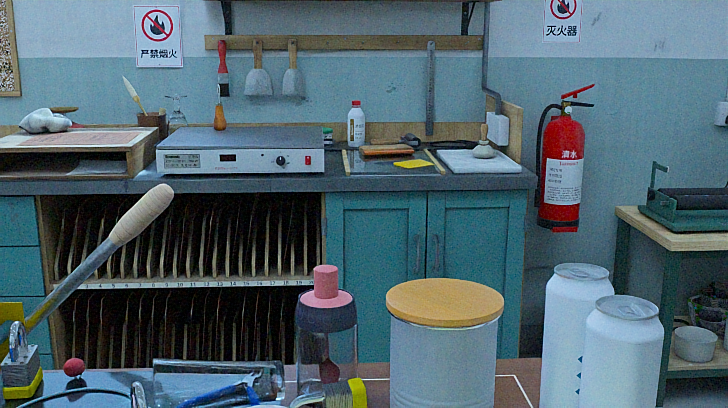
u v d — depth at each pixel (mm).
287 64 2519
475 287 766
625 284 2808
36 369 828
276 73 2524
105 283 2065
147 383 840
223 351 2246
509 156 2265
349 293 804
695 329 2539
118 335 2295
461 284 775
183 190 1974
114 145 1970
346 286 2104
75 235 2130
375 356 2165
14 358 792
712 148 2696
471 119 2609
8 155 2111
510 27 2538
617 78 2607
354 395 720
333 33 2504
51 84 2482
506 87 2589
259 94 2496
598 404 626
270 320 2292
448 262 2107
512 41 2551
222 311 2288
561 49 2569
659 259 2792
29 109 2498
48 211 2055
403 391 724
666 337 2381
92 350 2197
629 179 2704
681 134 2675
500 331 2172
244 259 2183
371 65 2539
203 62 2499
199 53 2490
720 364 2427
